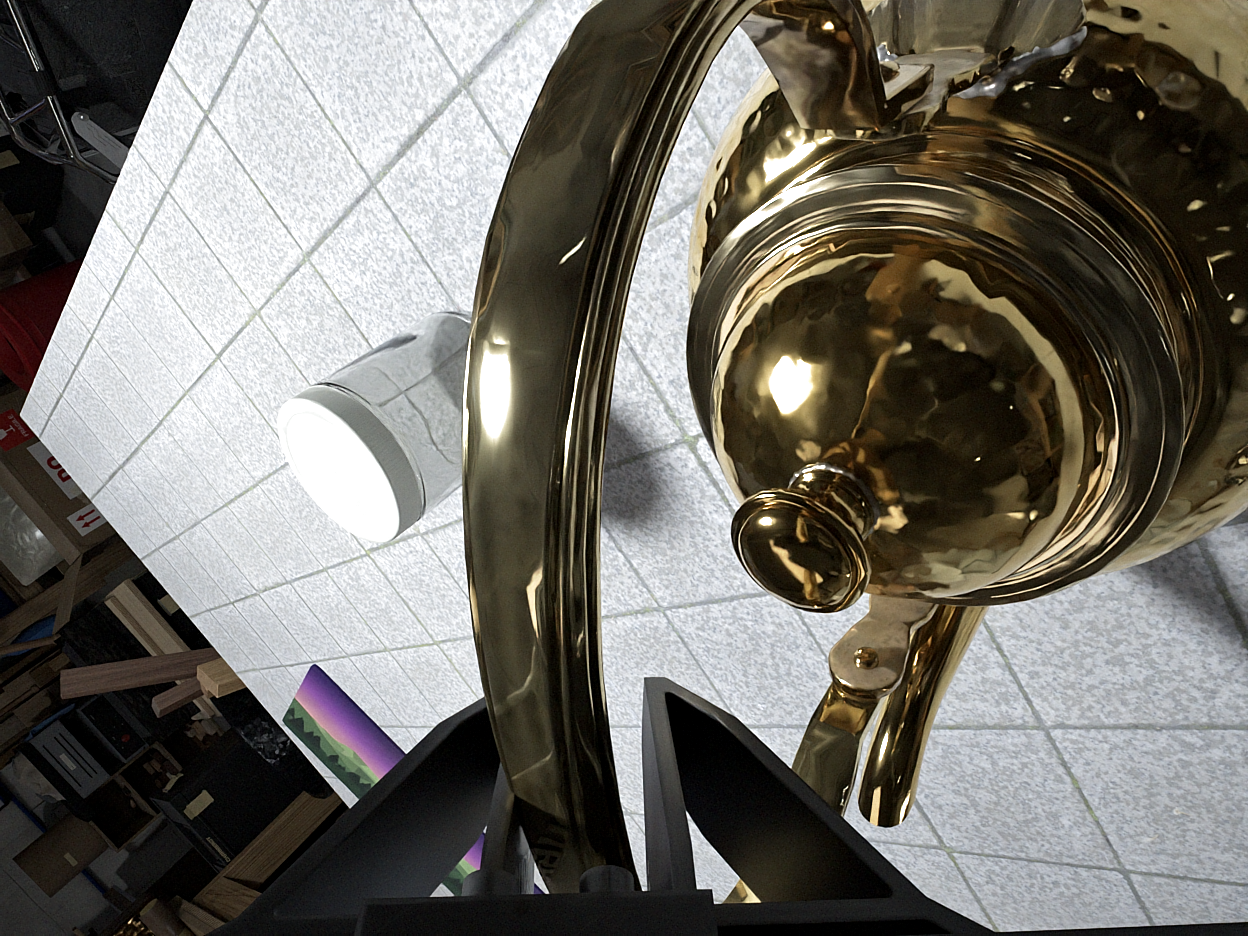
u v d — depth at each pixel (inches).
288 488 24.45
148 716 95.99
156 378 25.42
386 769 33.72
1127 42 5.23
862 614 14.31
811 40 3.70
